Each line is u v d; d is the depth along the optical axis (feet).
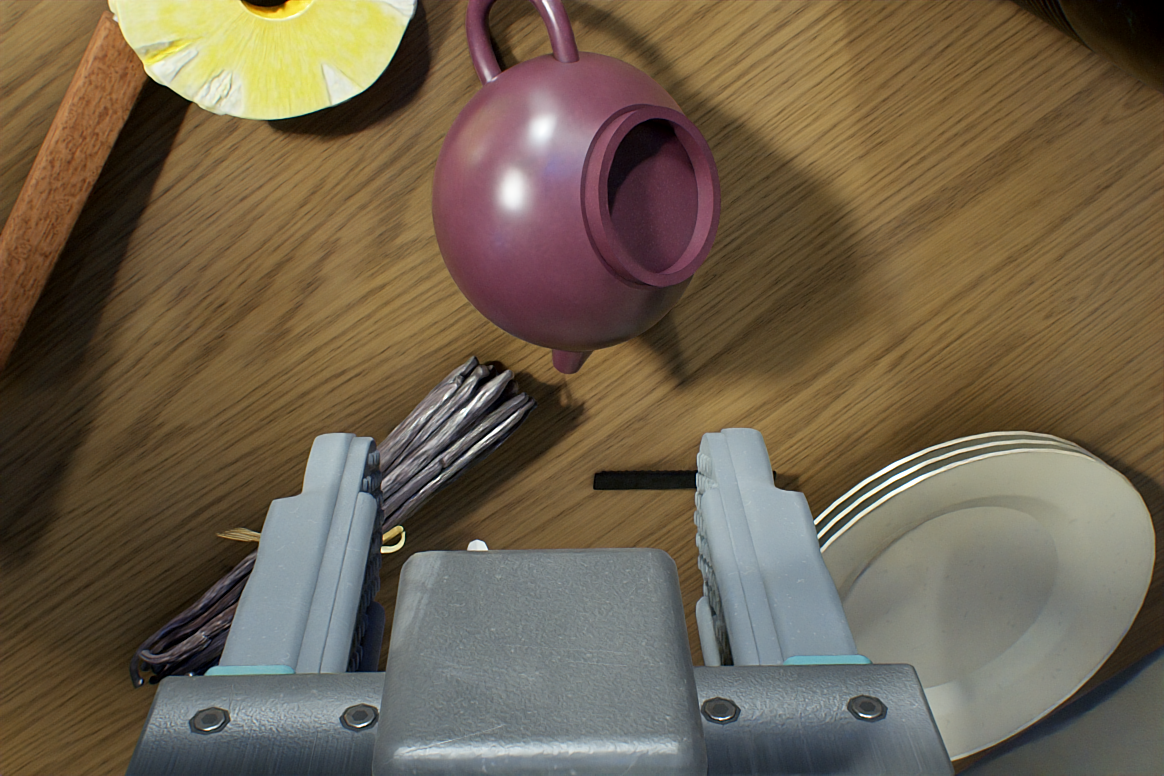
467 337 1.582
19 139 1.306
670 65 1.466
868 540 1.858
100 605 1.638
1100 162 1.717
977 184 1.679
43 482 1.522
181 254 1.420
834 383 1.792
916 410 1.864
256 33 1.257
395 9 1.304
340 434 0.794
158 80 1.243
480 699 0.431
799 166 1.587
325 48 1.294
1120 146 1.713
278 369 1.531
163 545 1.617
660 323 1.653
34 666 1.660
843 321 1.738
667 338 1.669
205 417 1.537
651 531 1.843
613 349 1.654
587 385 1.673
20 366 1.436
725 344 1.701
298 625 0.630
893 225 1.676
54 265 1.333
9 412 1.462
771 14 1.468
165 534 1.609
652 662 0.448
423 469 1.575
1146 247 1.822
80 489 1.541
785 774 0.504
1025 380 1.894
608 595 0.480
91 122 1.274
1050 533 1.993
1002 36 1.571
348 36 1.298
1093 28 1.046
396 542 1.721
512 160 1.230
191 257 1.425
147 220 1.388
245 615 0.638
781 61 1.503
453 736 0.416
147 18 1.207
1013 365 1.871
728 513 0.721
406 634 0.462
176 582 1.653
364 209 1.453
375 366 1.567
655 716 0.425
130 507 1.574
